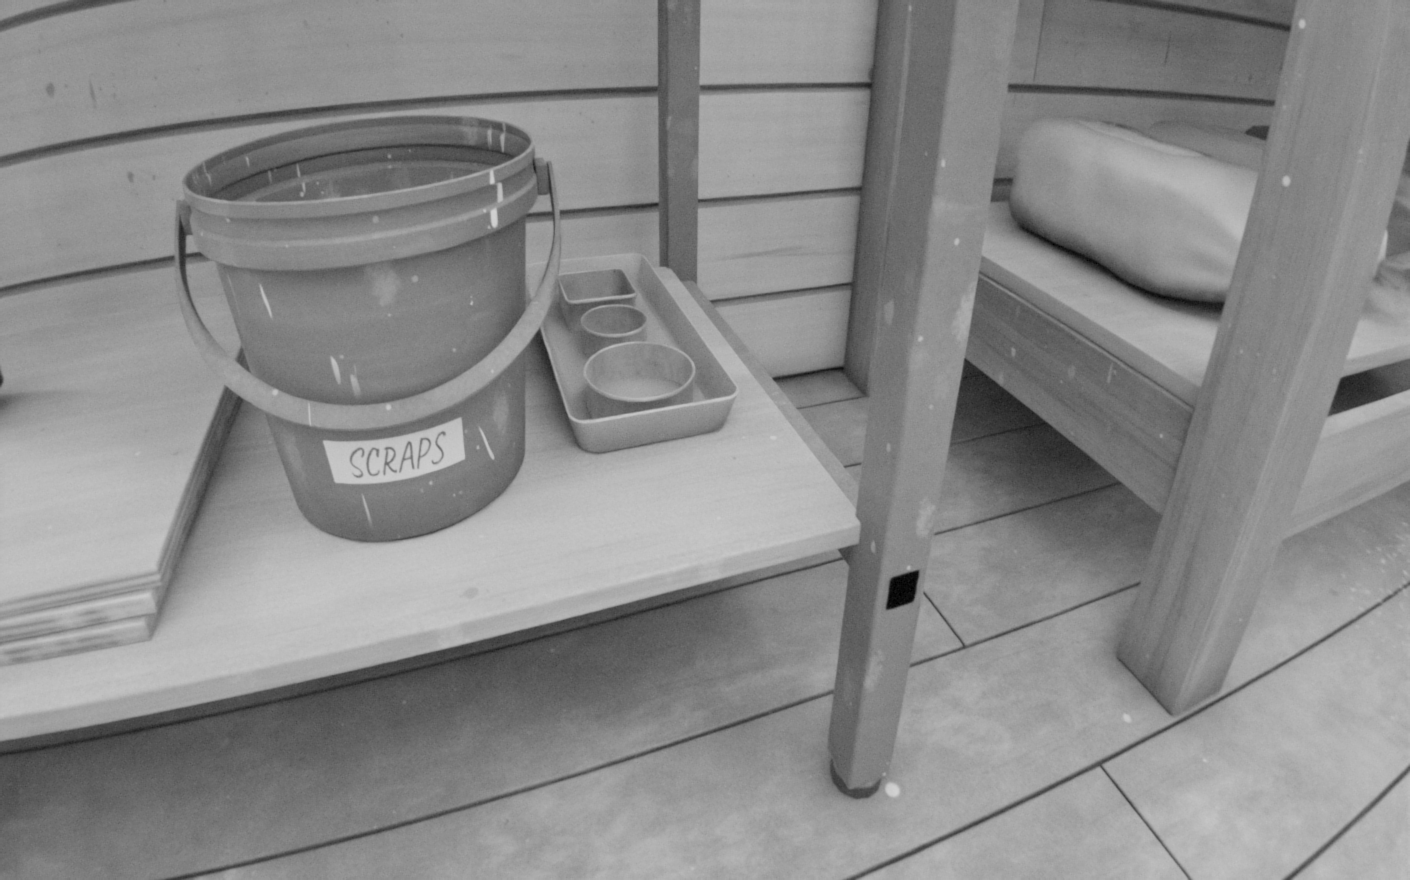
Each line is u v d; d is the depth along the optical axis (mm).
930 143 373
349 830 532
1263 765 590
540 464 539
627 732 617
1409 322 760
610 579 442
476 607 420
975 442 1007
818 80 961
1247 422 537
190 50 698
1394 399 639
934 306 404
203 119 728
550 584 437
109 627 373
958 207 384
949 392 434
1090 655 697
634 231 953
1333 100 439
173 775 553
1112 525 864
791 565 792
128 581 374
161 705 363
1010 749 611
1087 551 824
